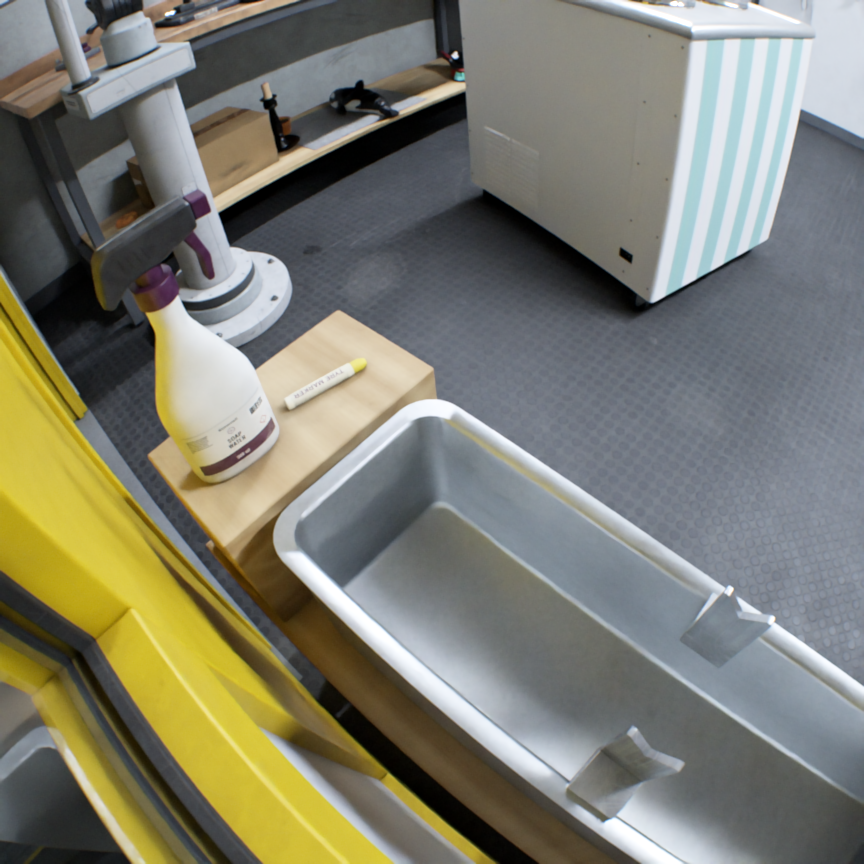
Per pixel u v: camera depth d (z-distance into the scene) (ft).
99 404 5.462
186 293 5.648
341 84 8.400
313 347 1.993
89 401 5.510
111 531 1.173
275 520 1.670
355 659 1.932
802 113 8.691
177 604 1.300
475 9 4.856
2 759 0.936
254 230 7.107
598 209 5.138
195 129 6.438
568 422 4.757
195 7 4.871
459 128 8.493
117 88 3.596
